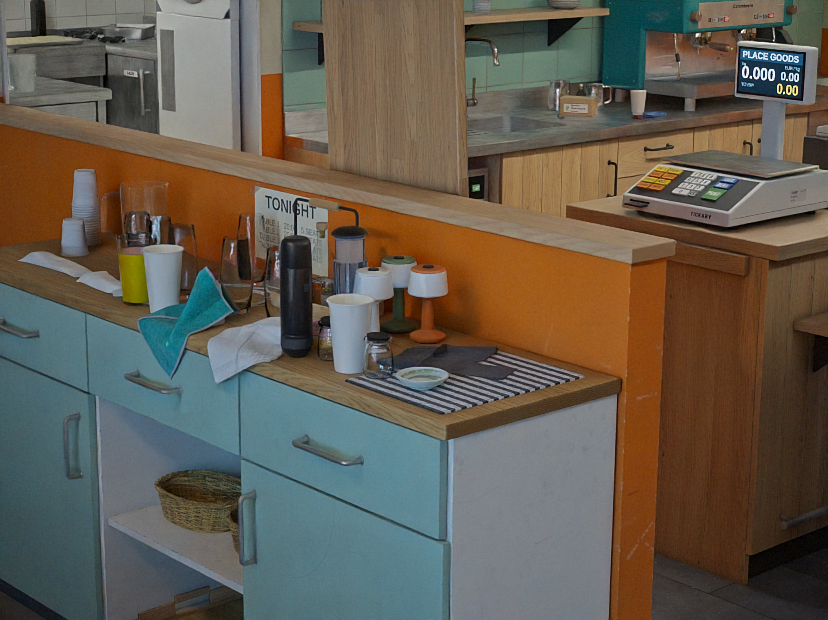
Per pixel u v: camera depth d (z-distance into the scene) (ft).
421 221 11.791
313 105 20.640
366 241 12.270
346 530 10.534
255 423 11.093
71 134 15.033
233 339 11.285
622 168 21.598
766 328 14.383
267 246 13.170
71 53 30.630
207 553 12.258
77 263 13.594
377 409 10.092
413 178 12.375
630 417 10.677
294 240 10.768
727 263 14.483
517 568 10.317
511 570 10.285
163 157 13.997
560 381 10.461
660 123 21.807
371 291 11.110
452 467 9.798
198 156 13.625
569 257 10.788
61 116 15.780
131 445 12.954
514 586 10.329
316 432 10.612
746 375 14.581
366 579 10.458
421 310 11.934
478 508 9.995
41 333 13.048
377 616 10.432
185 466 13.325
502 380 10.473
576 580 10.701
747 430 14.664
